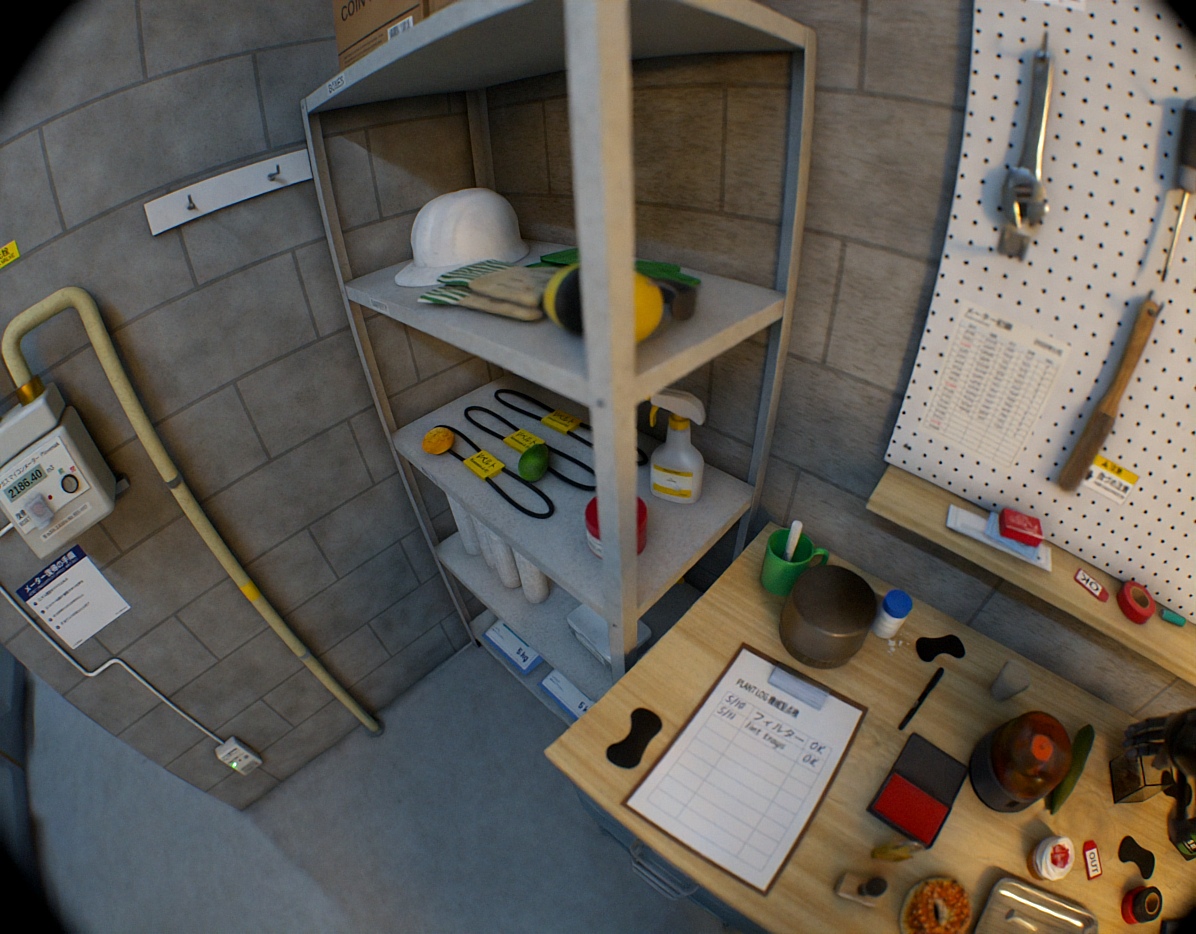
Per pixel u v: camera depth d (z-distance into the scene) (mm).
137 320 582
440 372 1161
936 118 409
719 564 1124
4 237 319
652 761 596
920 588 757
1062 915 306
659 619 1158
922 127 427
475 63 530
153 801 1024
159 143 475
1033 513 535
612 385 447
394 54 405
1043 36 234
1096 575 478
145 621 752
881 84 427
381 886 996
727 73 544
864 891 395
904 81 407
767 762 579
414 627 1443
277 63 553
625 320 421
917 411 608
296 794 1180
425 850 1101
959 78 361
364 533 1172
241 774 1065
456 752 1357
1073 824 405
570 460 989
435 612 1492
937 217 477
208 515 824
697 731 624
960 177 416
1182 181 216
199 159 546
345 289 851
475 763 1332
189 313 657
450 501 1208
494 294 626
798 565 745
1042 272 402
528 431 1085
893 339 603
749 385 821
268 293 764
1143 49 181
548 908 992
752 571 848
